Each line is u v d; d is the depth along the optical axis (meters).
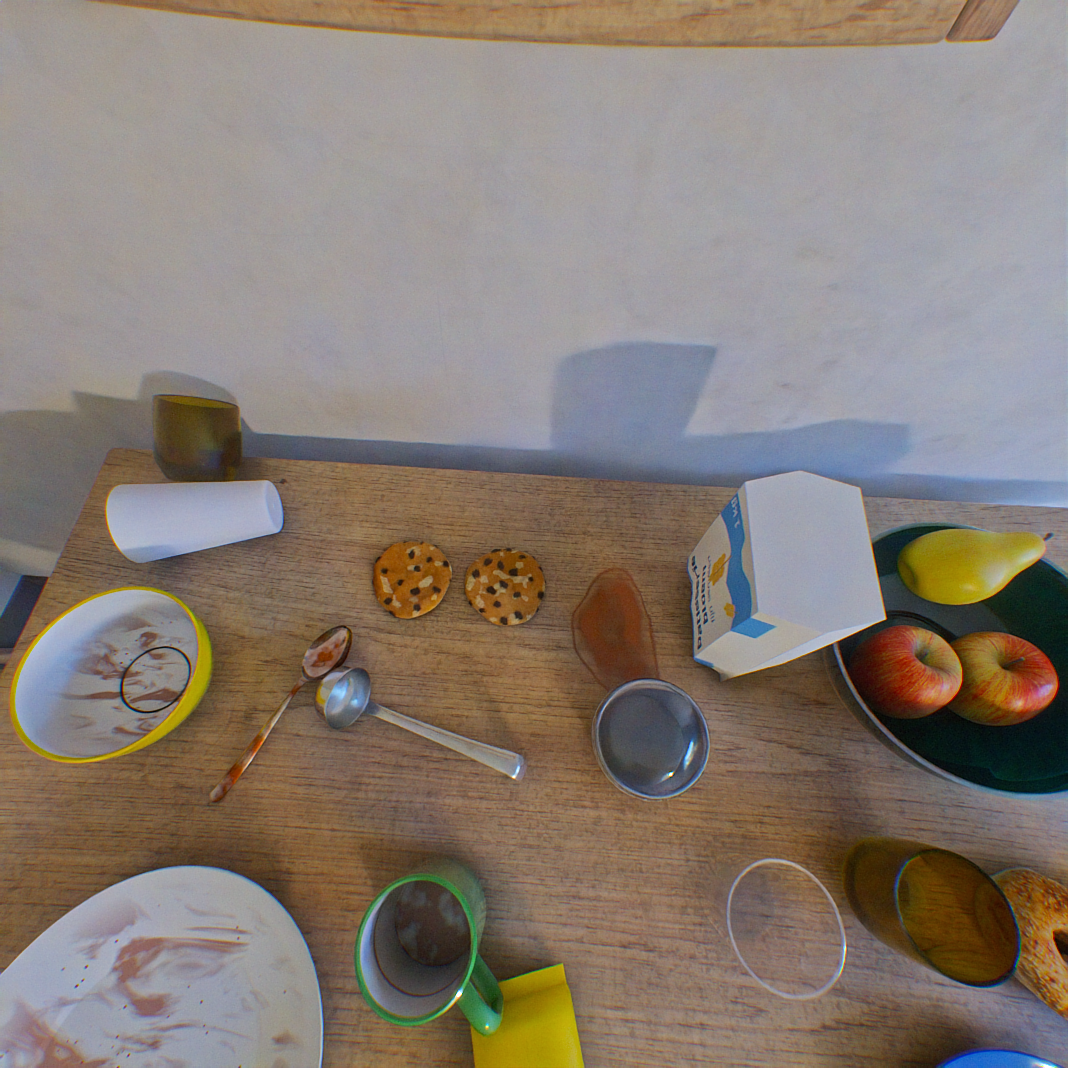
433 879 0.367
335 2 0.256
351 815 0.470
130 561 0.561
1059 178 0.328
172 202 0.378
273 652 0.524
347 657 0.522
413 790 0.477
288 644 0.527
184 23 0.289
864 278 0.390
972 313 0.413
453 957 0.426
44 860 0.460
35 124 0.343
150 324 0.486
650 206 0.351
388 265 0.407
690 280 0.400
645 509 0.583
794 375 0.483
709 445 0.592
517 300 0.429
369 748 0.491
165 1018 0.416
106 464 0.605
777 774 0.482
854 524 0.360
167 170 0.358
